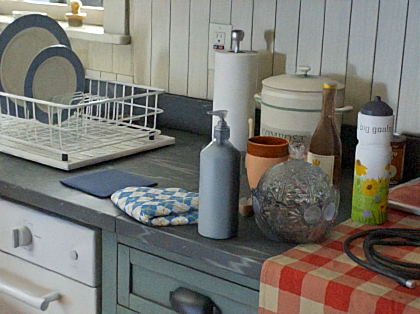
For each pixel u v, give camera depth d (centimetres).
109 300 144.3
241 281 123.4
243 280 123.1
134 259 138.0
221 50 178.0
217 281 126.6
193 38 195.7
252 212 134.8
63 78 187.8
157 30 202.8
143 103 208.8
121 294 141.9
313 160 141.1
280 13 178.4
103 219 136.0
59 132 161.3
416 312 101.0
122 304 142.2
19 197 150.0
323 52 173.3
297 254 119.4
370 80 167.3
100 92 218.4
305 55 176.3
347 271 113.5
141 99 209.0
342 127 172.1
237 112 174.8
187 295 129.9
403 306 102.3
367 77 167.6
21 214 154.1
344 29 169.0
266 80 161.0
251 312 124.1
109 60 217.2
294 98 153.9
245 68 172.6
